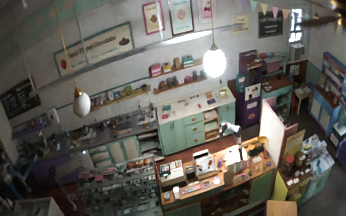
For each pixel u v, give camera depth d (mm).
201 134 4736
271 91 4521
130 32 3906
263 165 3010
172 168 3177
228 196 3074
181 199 2786
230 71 4784
